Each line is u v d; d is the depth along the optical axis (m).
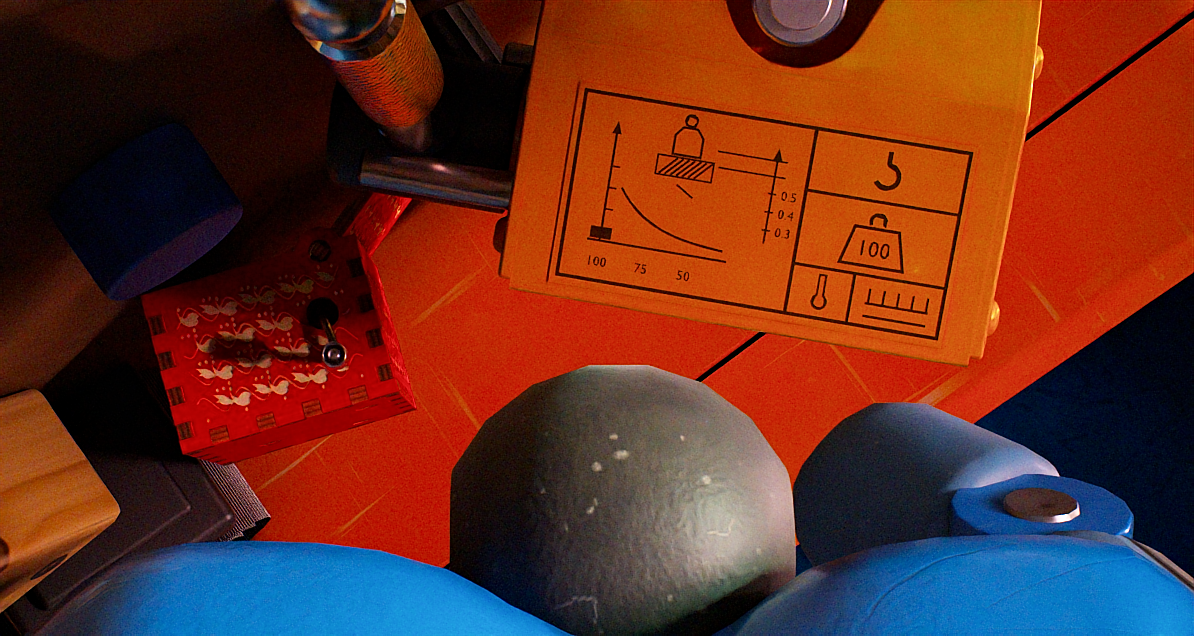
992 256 0.438
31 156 0.403
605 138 0.439
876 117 0.435
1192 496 1.140
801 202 0.438
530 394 0.123
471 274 0.650
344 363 0.527
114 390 0.604
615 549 0.115
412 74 0.373
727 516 0.117
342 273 0.550
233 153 0.489
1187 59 0.574
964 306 0.439
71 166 0.423
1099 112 0.583
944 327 0.440
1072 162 0.587
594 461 0.117
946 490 0.218
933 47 0.439
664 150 0.438
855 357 0.614
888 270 0.439
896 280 0.439
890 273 0.439
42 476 0.540
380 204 0.574
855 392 0.615
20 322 0.501
